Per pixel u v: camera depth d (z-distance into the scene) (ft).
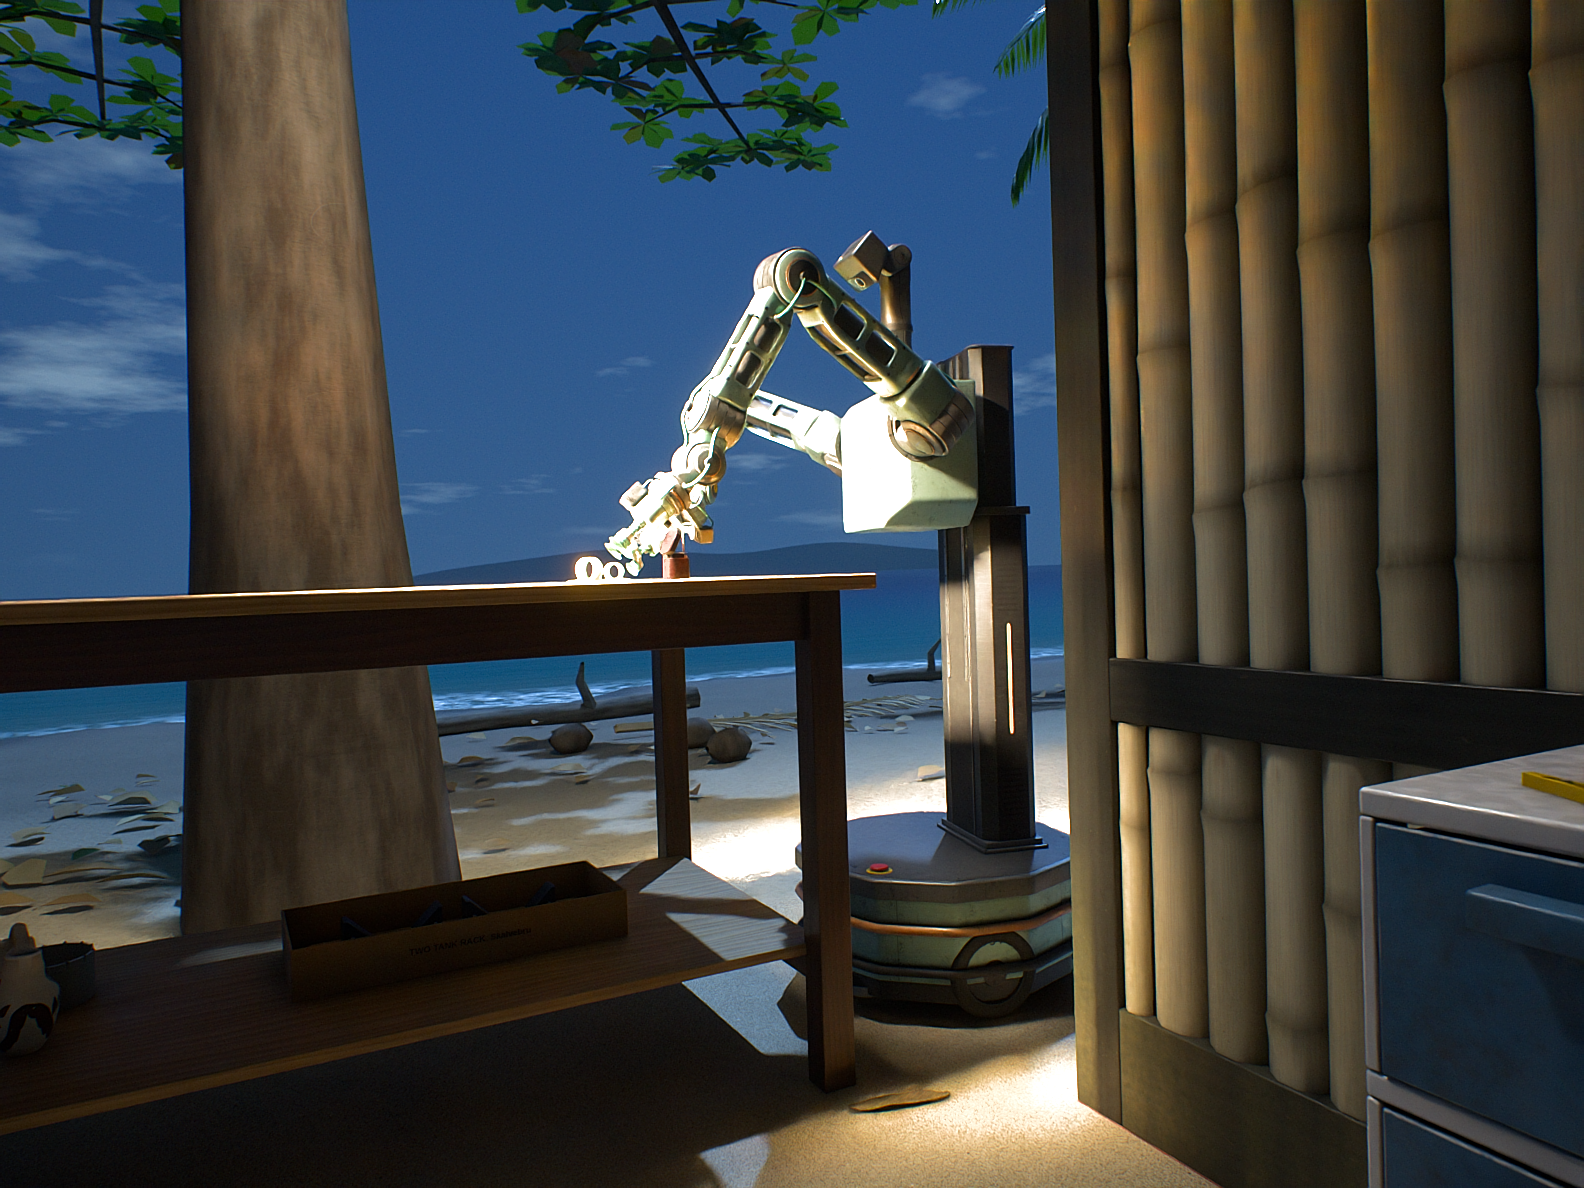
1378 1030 2.443
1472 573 3.473
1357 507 3.867
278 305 8.067
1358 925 3.876
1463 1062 2.264
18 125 23.584
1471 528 3.480
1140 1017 4.847
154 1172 4.847
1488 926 2.126
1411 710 3.662
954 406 5.954
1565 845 2.080
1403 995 2.377
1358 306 3.849
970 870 6.306
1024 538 6.778
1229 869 4.388
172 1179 4.785
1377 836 2.419
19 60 21.586
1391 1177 2.418
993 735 6.698
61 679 3.918
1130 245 4.811
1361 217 3.839
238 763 7.930
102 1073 4.260
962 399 5.967
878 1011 6.355
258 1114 5.352
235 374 7.991
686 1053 5.879
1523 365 3.369
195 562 8.134
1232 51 4.329
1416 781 2.502
